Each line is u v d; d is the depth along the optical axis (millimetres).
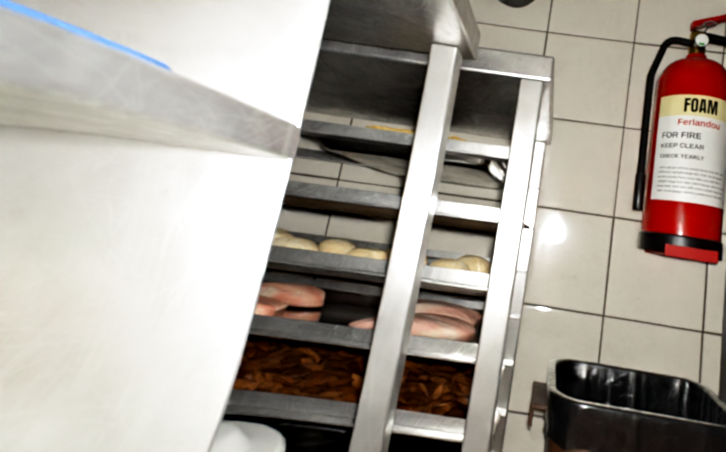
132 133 214
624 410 688
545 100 691
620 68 1079
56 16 259
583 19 1101
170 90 166
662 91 934
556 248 1009
